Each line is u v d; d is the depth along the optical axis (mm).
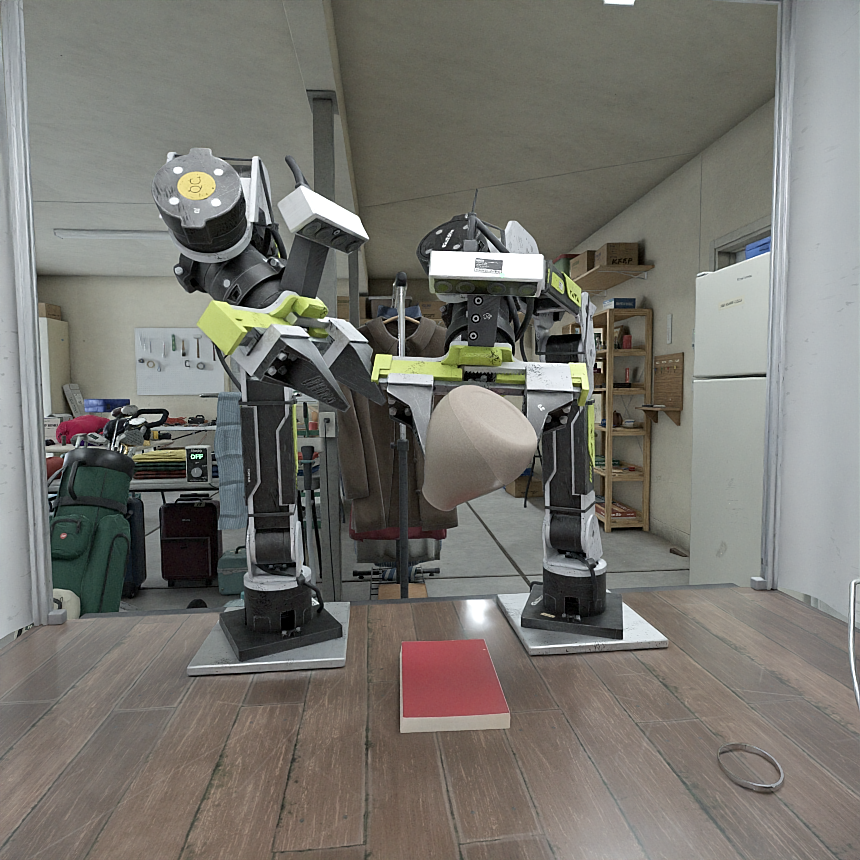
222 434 2149
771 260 961
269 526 746
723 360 2307
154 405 7648
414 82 2865
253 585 757
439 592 3174
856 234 845
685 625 837
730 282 2254
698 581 2512
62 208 4756
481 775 513
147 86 2883
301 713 615
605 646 754
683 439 3996
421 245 504
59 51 2584
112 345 7553
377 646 776
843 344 876
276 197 4529
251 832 448
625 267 4371
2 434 814
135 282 7527
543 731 579
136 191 4371
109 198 4522
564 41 2539
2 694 658
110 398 7593
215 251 425
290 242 5880
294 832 448
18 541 839
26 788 501
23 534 846
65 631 833
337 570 2668
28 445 836
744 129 3284
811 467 946
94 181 4160
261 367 394
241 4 2282
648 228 4479
